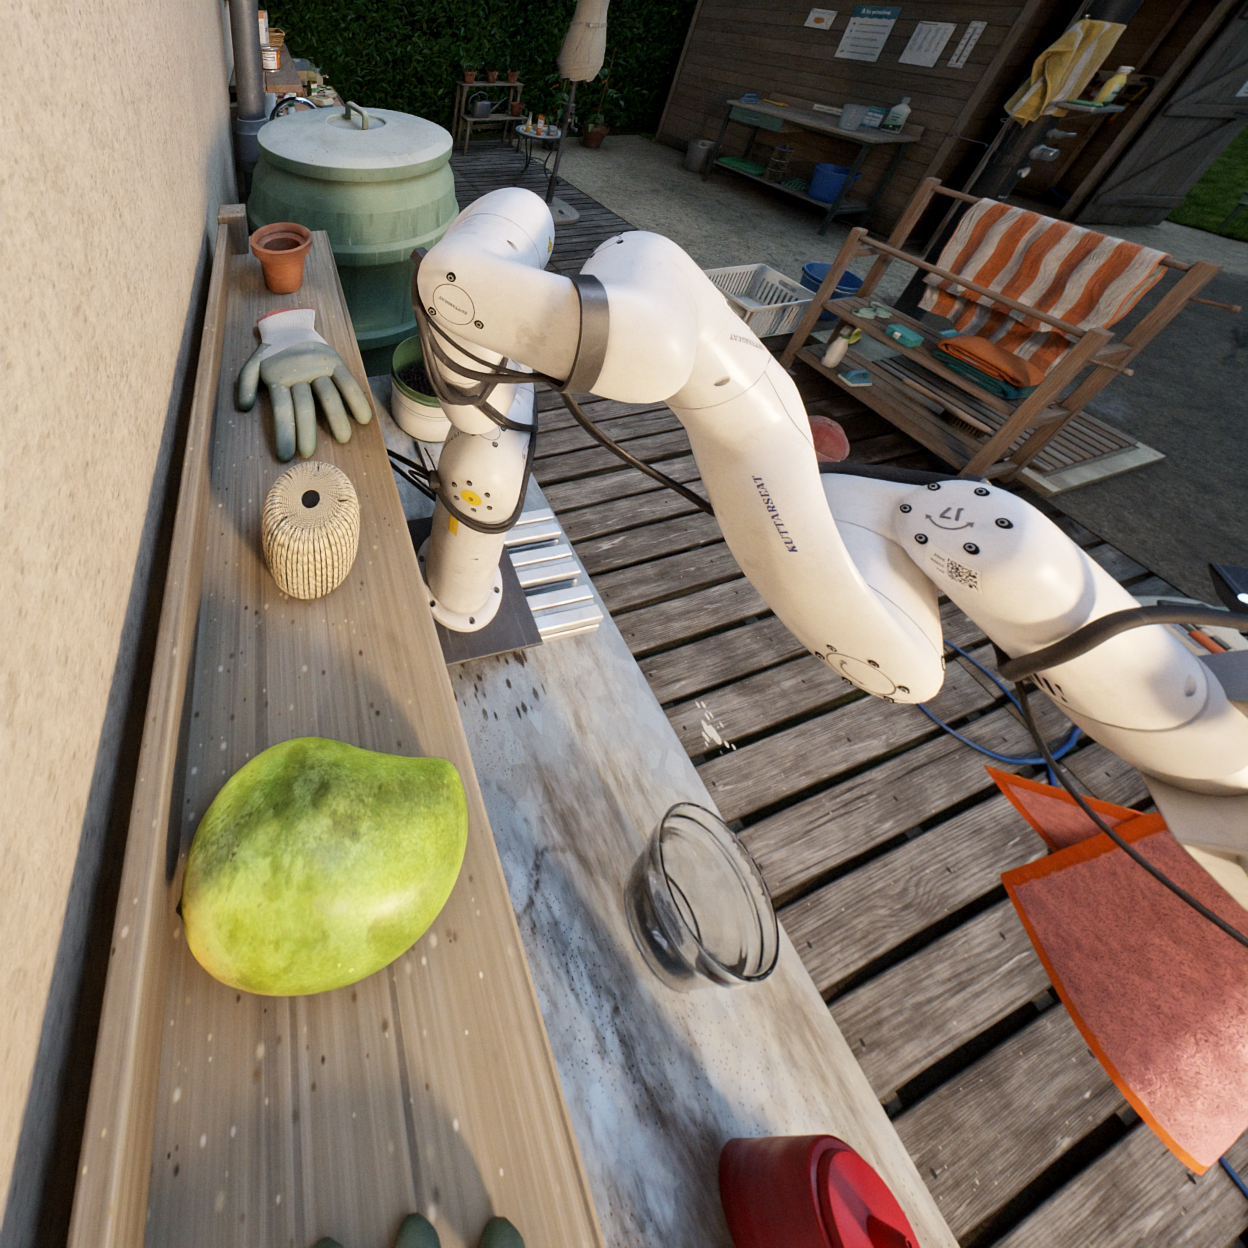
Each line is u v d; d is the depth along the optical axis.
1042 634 0.267
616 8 5.654
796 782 1.110
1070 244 1.645
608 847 0.498
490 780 0.536
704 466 0.357
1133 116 3.788
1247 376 2.447
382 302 1.078
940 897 0.976
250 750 0.283
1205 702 0.250
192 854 0.220
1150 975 0.309
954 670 1.309
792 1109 0.384
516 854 0.492
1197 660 0.261
